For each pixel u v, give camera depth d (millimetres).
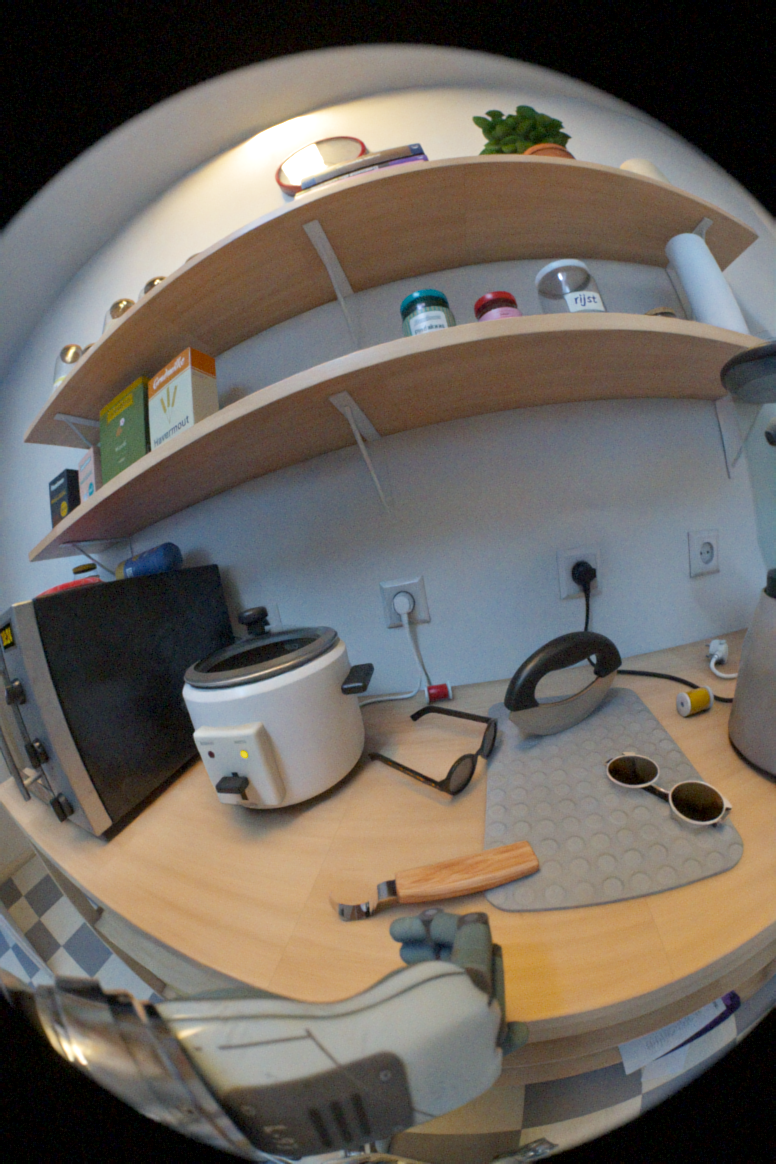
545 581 527
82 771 266
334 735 352
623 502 472
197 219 472
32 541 812
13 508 828
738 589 443
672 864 156
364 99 283
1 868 685
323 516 578
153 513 576
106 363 404
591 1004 95
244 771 295
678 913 121
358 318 485
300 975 152
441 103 268
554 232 324
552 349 290
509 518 519
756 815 146
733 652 391
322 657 355
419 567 564
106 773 298
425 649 591
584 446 468
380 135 347
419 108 289
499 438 495
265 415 349
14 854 830
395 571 573
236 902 214
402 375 329
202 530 634
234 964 156
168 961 381
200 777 418
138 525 616
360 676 380
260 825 315
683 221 185
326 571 597
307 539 592
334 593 603
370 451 540
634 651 515
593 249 345
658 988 82
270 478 583
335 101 289
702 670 385
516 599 542
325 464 559
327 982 147
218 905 210
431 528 547
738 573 438
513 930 164
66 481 520
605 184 187
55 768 248
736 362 142
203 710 304
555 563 517
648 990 85
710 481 422
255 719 302
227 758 294
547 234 332
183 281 320
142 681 387
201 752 297
